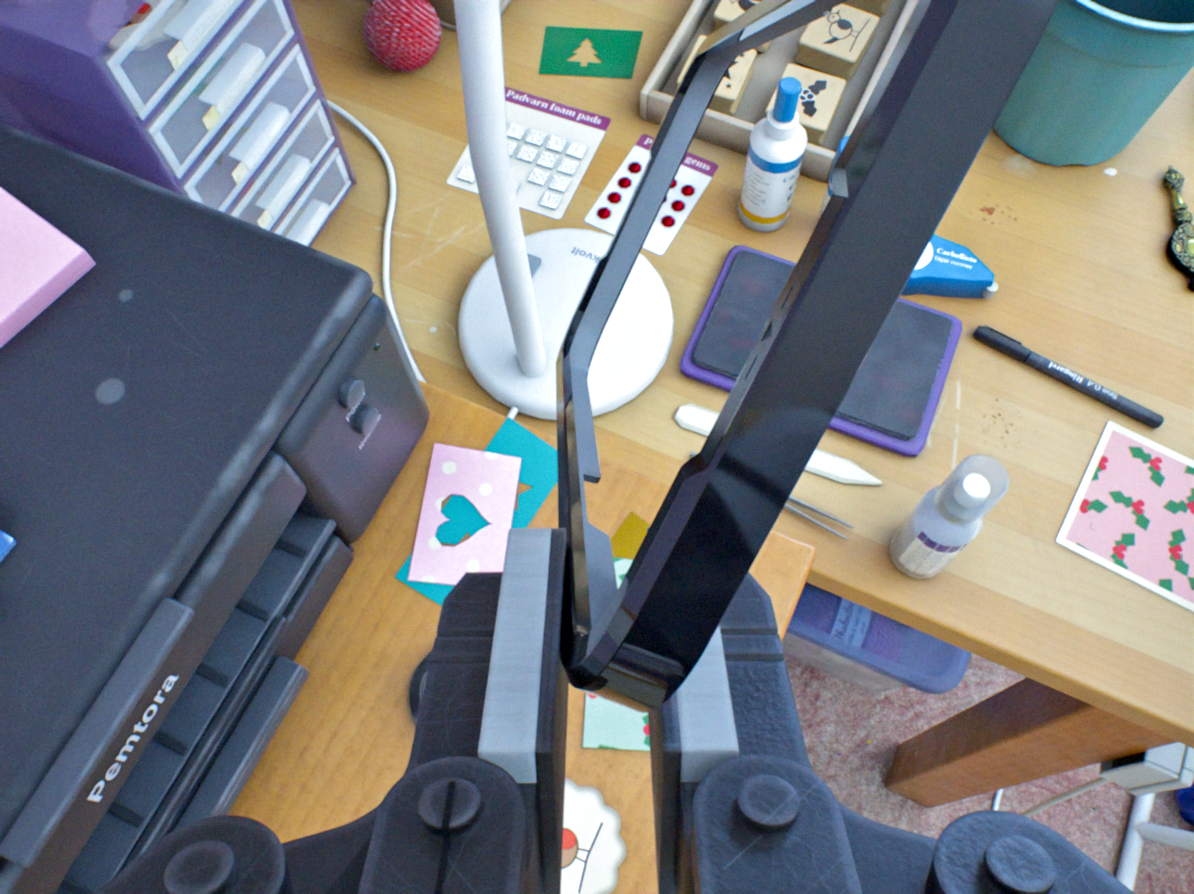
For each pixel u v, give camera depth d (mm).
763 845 77
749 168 715
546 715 91
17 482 385
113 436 392
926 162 74
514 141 806
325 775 482
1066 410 699
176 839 78
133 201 439
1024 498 672
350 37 857
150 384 402
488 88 440
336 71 841
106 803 383
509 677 95
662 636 86
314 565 482
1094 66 684
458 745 93
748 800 79
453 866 76
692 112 227
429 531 531
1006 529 664
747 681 100
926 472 681
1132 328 725
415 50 803
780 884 74
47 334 412
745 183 733
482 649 104
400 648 507
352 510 492
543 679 95
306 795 479
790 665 1376
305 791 479
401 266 759
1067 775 1310
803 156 768
